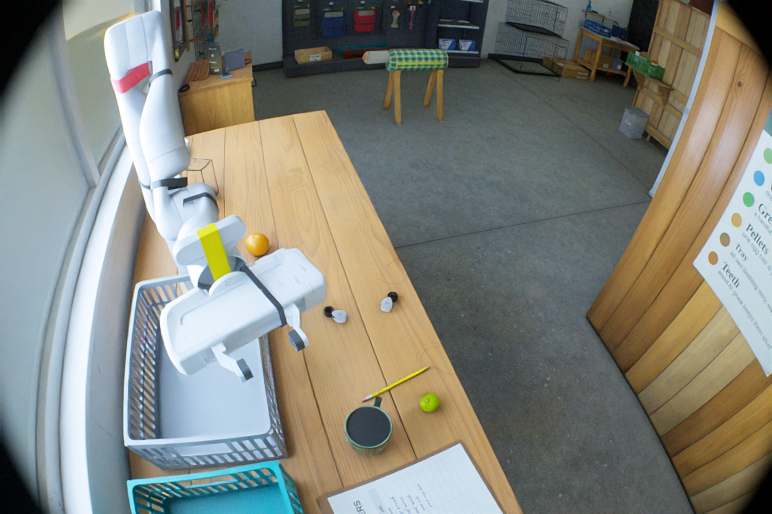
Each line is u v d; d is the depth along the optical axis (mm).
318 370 871
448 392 855
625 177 3188
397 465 732
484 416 1628
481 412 1641
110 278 861
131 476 647
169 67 467
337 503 662
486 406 1662
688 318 1315
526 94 4303
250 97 2210
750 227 931
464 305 2048
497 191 2771
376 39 4532
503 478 715
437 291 2101
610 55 5697
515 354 1857
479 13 4328
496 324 1976
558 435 1560
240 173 1373
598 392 1711
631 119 4067
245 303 414
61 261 698
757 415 899
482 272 2216
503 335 1932
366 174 2791
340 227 1198
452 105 3776
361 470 719
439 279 2159
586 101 4527
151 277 1009
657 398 1522
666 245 1394
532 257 2330
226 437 578
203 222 475
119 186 981
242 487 632
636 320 1644
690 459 1265
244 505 631
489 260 2285
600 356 1859
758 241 902
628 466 1422
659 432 1498
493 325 1971
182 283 989
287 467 707
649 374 1576
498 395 1702
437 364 903
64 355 587
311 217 1222
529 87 4519
